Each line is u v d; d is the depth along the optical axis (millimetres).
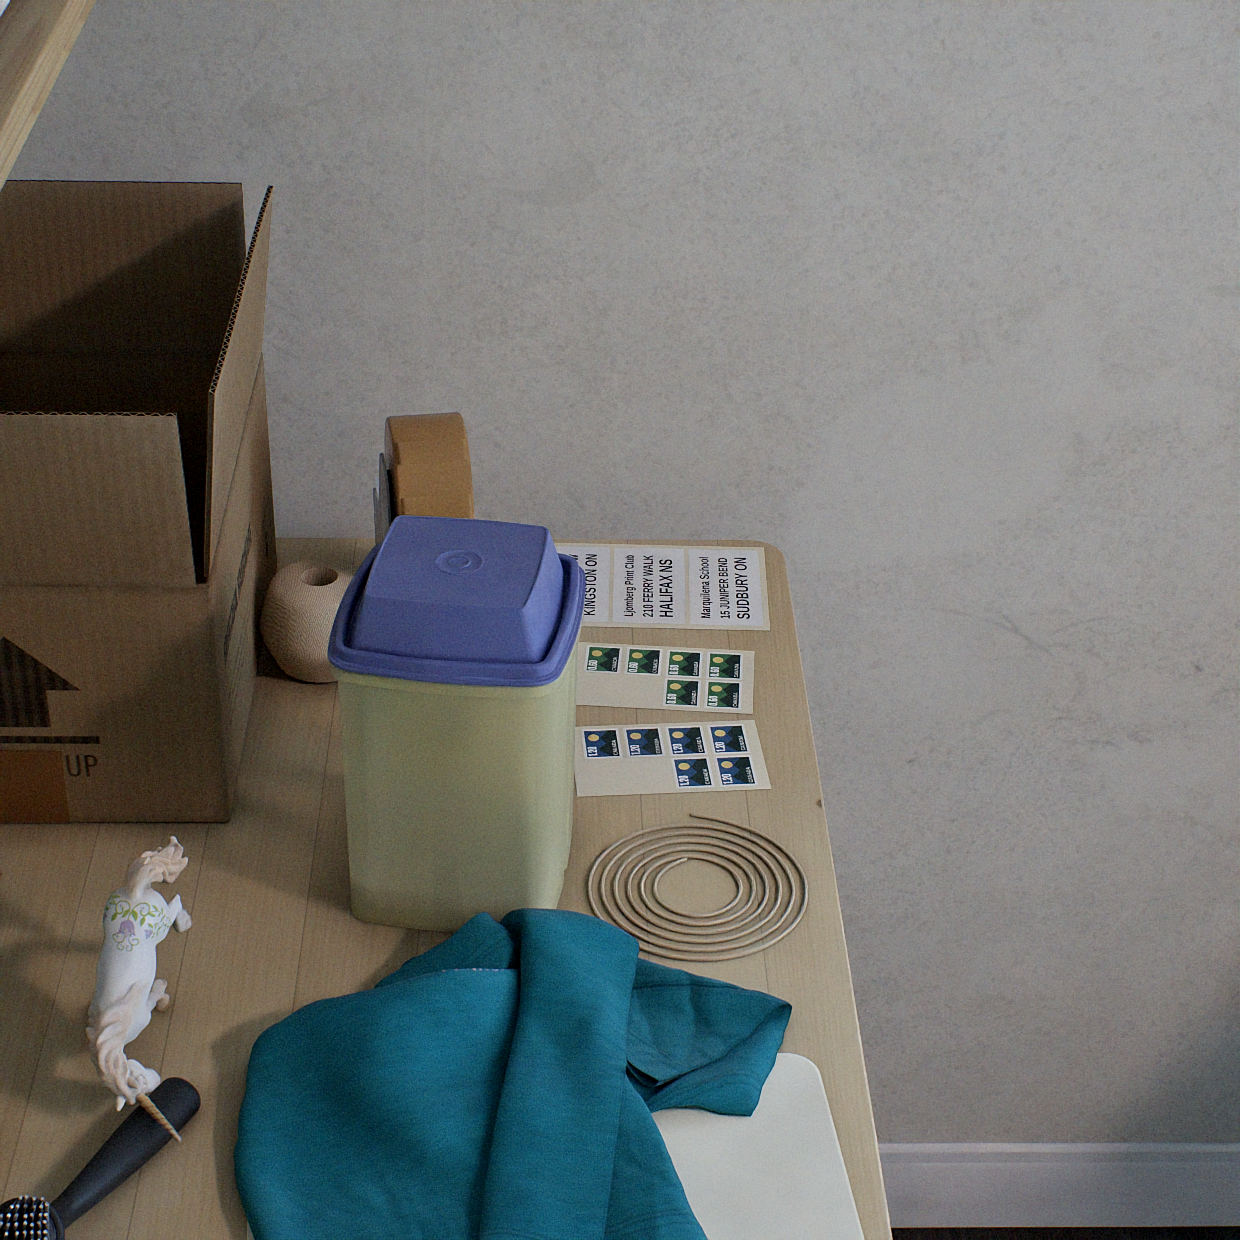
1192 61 1611
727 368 1727
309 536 1794
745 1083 1243
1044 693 1887
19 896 1377
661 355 1720
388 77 1604
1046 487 1786
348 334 1705
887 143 1637
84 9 1204
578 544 1722
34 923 1358
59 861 1405
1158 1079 2113
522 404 1738
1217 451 1773
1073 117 1630
